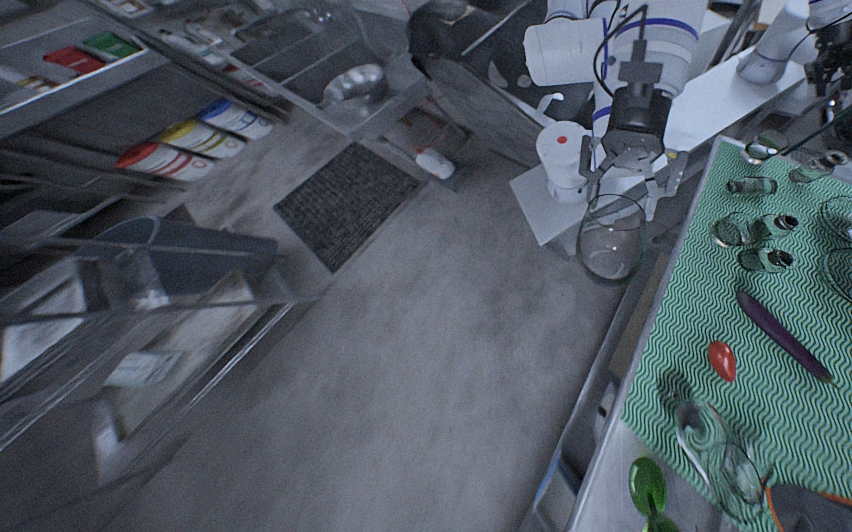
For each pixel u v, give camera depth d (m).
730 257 0.578
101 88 1.615
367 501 0.994
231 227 1.850
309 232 1.736
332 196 1.898
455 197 1.780
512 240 1.548
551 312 1.300
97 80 1.594
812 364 0.431
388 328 1.343
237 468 1.092
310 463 1.075
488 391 1.146
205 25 1.506
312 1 1.372
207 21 1.492
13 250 1.607
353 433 1.115
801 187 0.655
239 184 2.100
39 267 1.838
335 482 1.034
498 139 1.431
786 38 0.813
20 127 1.454
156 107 2.149
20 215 1.697
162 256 1.207
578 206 0.764
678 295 0.546
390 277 1.501
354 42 1.446
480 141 2.072
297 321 1.416
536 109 0.962
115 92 1.967
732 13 2.771
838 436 0.407
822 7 0.438
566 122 0.600
